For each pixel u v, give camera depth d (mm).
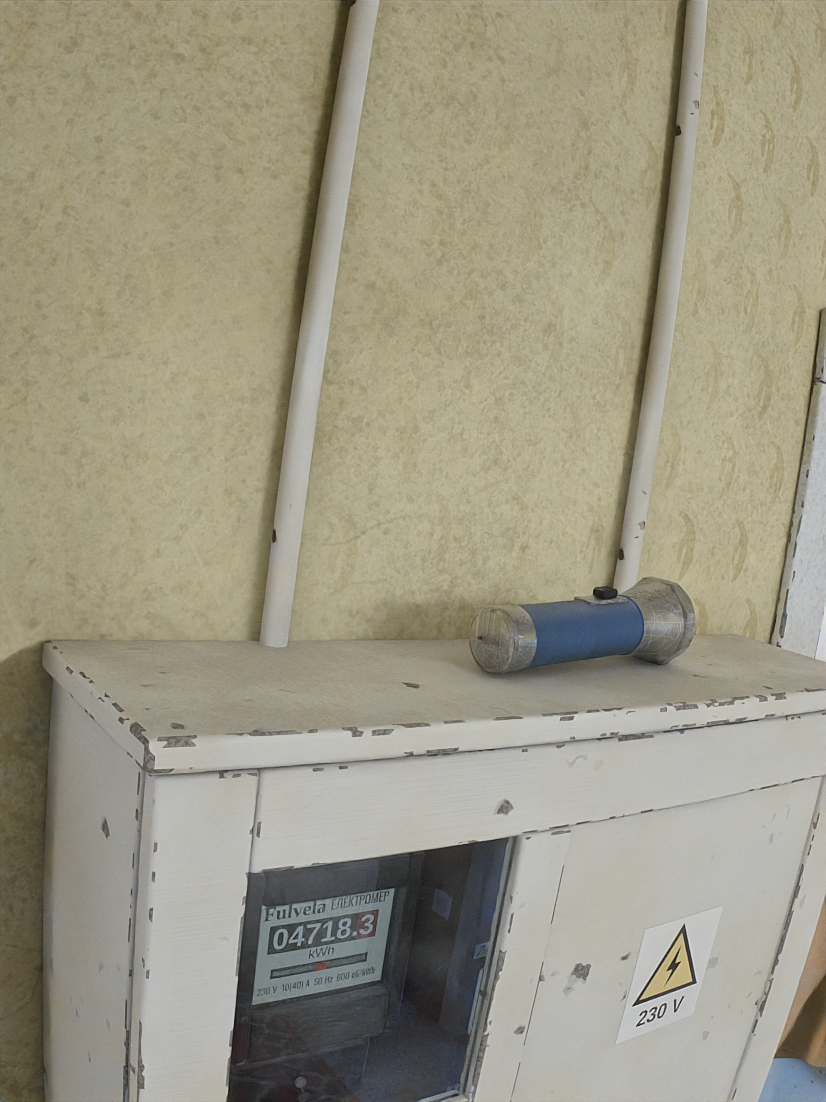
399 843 559
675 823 703
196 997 504
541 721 590
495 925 630
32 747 606
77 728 564
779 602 990
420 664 675
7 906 612
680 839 711
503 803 597
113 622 622
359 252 668
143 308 595
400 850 560
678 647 755
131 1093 504
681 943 741
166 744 462
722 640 915
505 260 734
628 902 692
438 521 744
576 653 698
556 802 622
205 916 499
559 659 691
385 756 533
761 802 761
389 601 733
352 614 718
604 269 788
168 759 463
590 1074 715
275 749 494
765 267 898
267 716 519
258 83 604
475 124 698
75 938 570
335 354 673
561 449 797
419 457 725
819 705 758
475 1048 639
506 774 594
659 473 863
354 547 709
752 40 843
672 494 877
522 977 639
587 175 762
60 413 580
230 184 609
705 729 693
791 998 860
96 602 614
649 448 823
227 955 510
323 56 624
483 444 754
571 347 784
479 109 697
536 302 757
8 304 550
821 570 1006
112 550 614
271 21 599
